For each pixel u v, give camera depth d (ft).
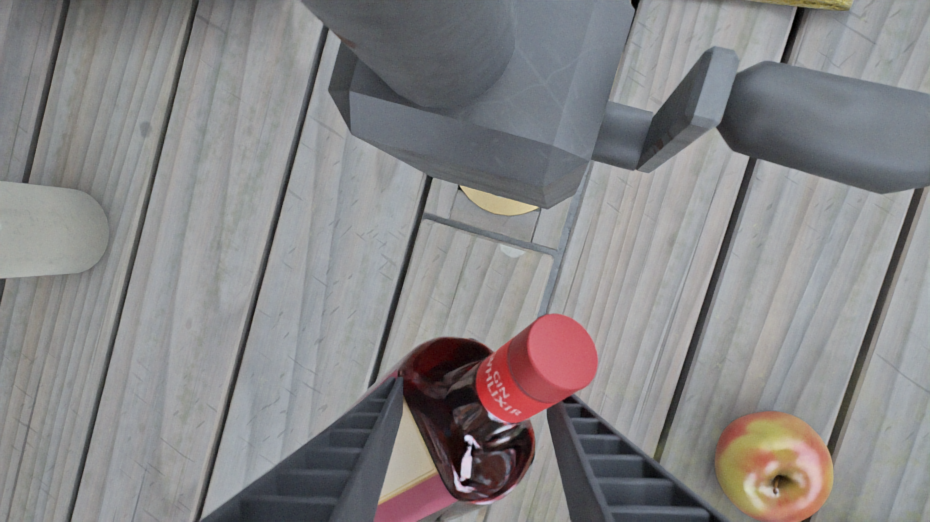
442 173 0.795
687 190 1.302
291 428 1.447
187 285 1.468
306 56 1.406
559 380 0.499
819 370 1.282
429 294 1.389
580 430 0.520
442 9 0.342
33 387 1.539
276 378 1.447
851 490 1.282
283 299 1.437
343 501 0.369
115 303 1.501
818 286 1.275
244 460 1.466
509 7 0.461
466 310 1.379
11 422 1.551
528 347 0.502
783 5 1.262
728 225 1.357
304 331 1.433
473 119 0.539
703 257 1.303
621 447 0.477
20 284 1.532
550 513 1.369
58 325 1.522
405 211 1.389
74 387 1.523
